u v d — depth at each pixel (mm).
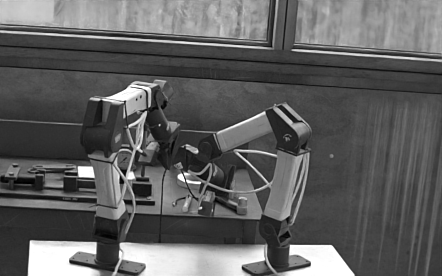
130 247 2687
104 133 2366
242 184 3101
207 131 3249
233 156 3270
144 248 2689
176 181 3074
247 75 3357
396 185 3506
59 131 3201
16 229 3435
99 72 3318
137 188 2861
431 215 3548
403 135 3460
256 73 3358
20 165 3105
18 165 3103
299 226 3517
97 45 3294
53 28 3335
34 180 2838
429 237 3570
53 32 3321
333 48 3419
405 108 3435
